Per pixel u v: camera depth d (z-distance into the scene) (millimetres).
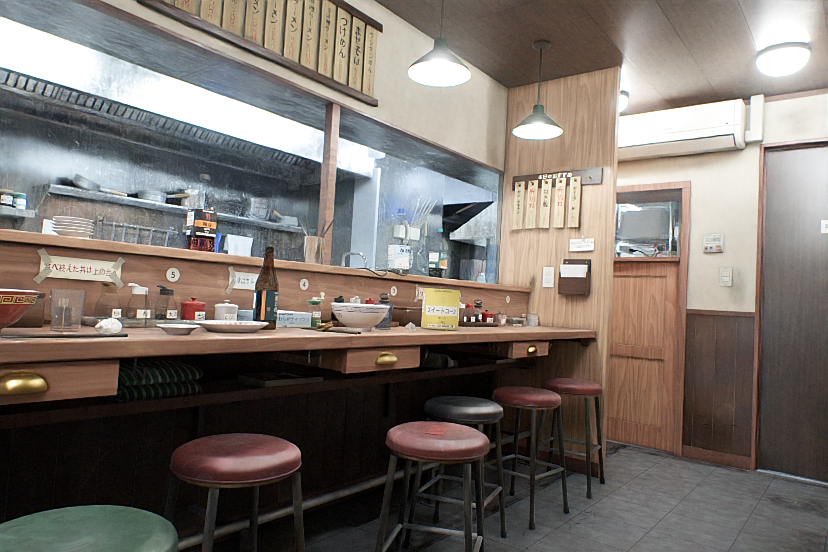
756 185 3657
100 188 3696
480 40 3100
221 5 2104
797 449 3477
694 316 3824
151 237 4078
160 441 1948
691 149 3777
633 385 4074
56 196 3666
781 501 2990
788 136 3569
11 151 3470
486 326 2939
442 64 2354
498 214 3745
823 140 3452
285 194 5102
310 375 2191
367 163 4691
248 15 2175
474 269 6573
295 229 4939
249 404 2227
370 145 3283
